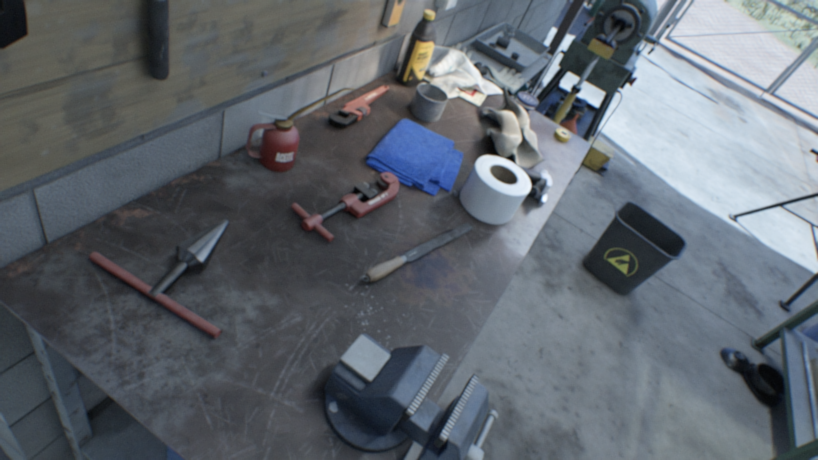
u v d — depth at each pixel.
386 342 0.930
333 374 0.762
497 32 2.365
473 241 1.210
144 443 1.300
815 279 3.002
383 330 0.947
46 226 0.831
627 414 2.136
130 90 0.792
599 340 2.391
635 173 3.737
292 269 0.977
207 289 0.887
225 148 1.139
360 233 1.106
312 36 1.139
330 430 0.784
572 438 1.965
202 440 0.715
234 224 1.008
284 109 1.258
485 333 2.194
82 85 0.715
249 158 1.158
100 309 0.800
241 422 0.750
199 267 0.880
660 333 2.569
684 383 2.375
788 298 3.208
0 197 0.728
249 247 0.981
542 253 2.713
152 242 0.917
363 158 1.299
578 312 2.480
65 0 0.626
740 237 3.571
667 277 2.936
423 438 0.759
